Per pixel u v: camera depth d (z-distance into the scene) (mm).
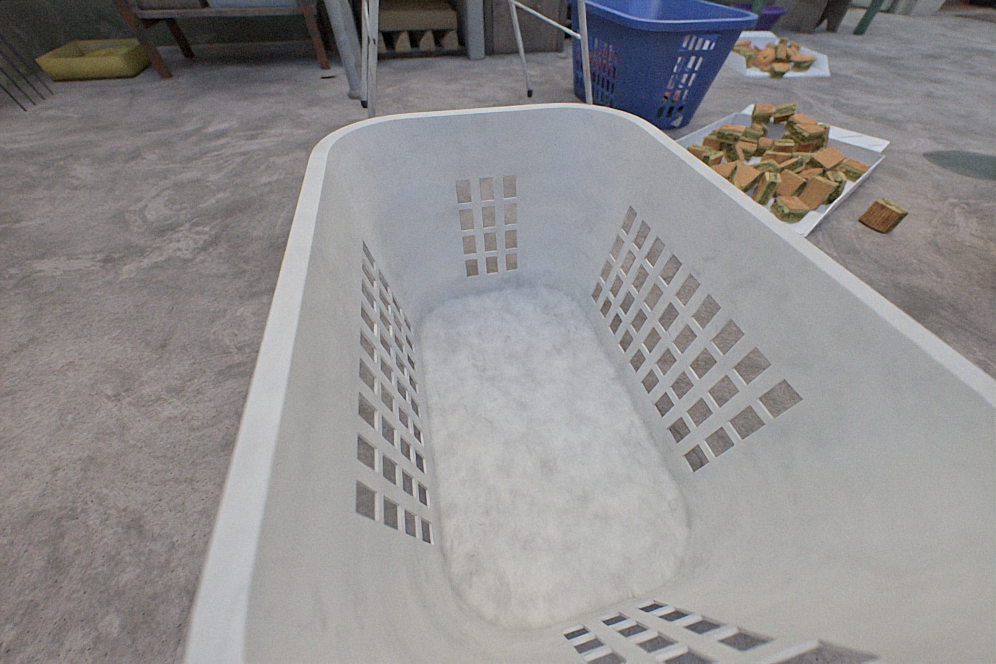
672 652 197
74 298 594
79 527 375
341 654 154
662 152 383
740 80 1481
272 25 1752
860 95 1375
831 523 240
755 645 322
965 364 195
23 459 420
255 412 170
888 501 213
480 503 392
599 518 385
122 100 1213
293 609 141
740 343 313
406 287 515
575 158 488
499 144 463
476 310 585
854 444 237
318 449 191
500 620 327
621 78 1009
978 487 178
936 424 198
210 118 1120
